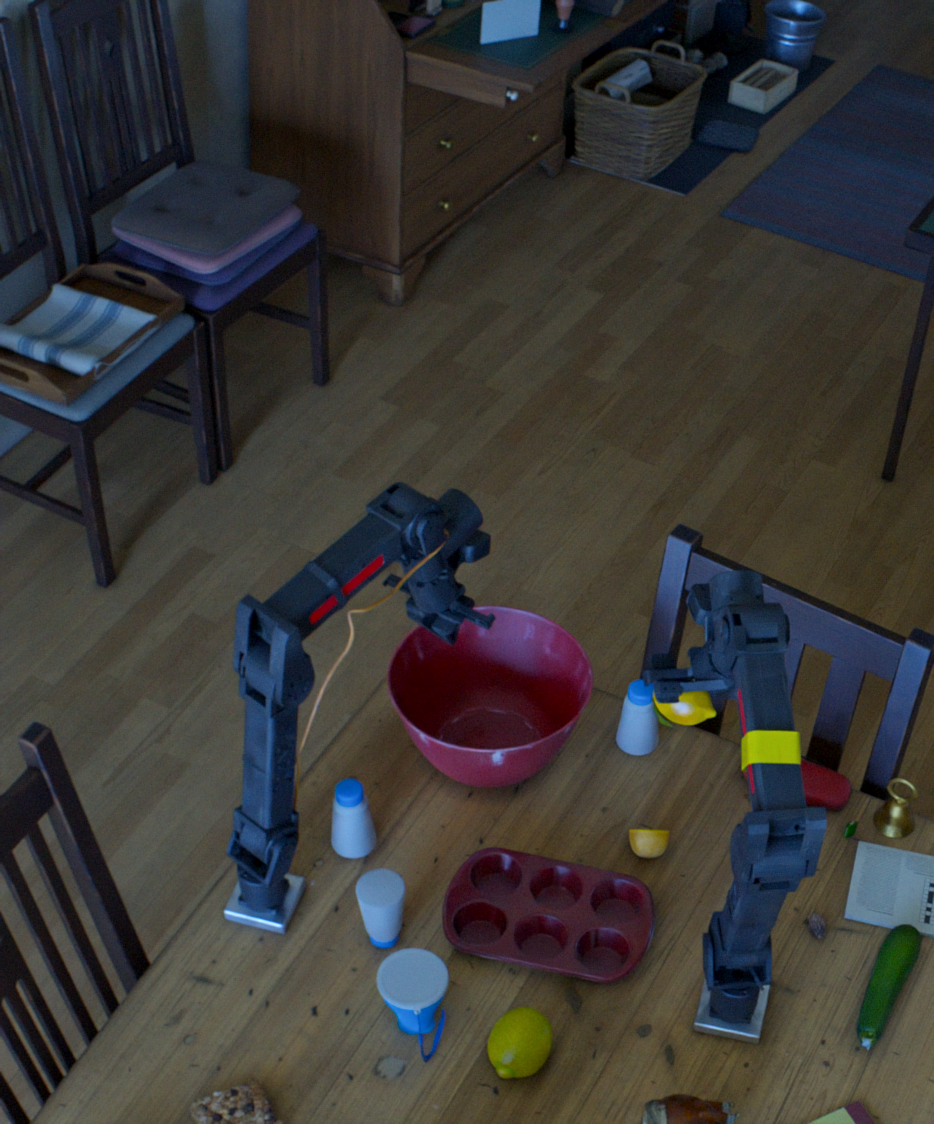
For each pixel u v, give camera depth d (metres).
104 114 3.585
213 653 3.392
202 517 3.673
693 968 2.178
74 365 3.184
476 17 4.079
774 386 4.437
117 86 3.439
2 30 3.029
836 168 5.376
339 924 2.108
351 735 2.335
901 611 3.901
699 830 2.343
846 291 4.845
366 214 4.239
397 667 2.267
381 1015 2.028
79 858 1.910
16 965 1.837
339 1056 1.973
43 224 3.346
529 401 4.196
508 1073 1.969
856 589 3.924
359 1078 1.958
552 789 2.342
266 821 1.982
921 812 3.477
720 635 1.882
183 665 3.351
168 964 2.006
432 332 4.334
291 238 3.712
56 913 2.864
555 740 2.236
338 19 3.866
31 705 3.187
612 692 3.544
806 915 2.276
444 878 2.196
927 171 5.480
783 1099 2.065
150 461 3.772
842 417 4.395
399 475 3.903
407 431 4.024
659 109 4.908
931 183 5.422
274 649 1.825
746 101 5.562
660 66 5.206
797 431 4.314
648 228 4.901
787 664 2.454
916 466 4.305
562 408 4.201
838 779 2.410
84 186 3.428
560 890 2.221
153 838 3.032
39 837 1.837
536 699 2.412
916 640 2.346
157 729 3.218
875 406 4.459
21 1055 1.875
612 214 4.924
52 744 1.814
